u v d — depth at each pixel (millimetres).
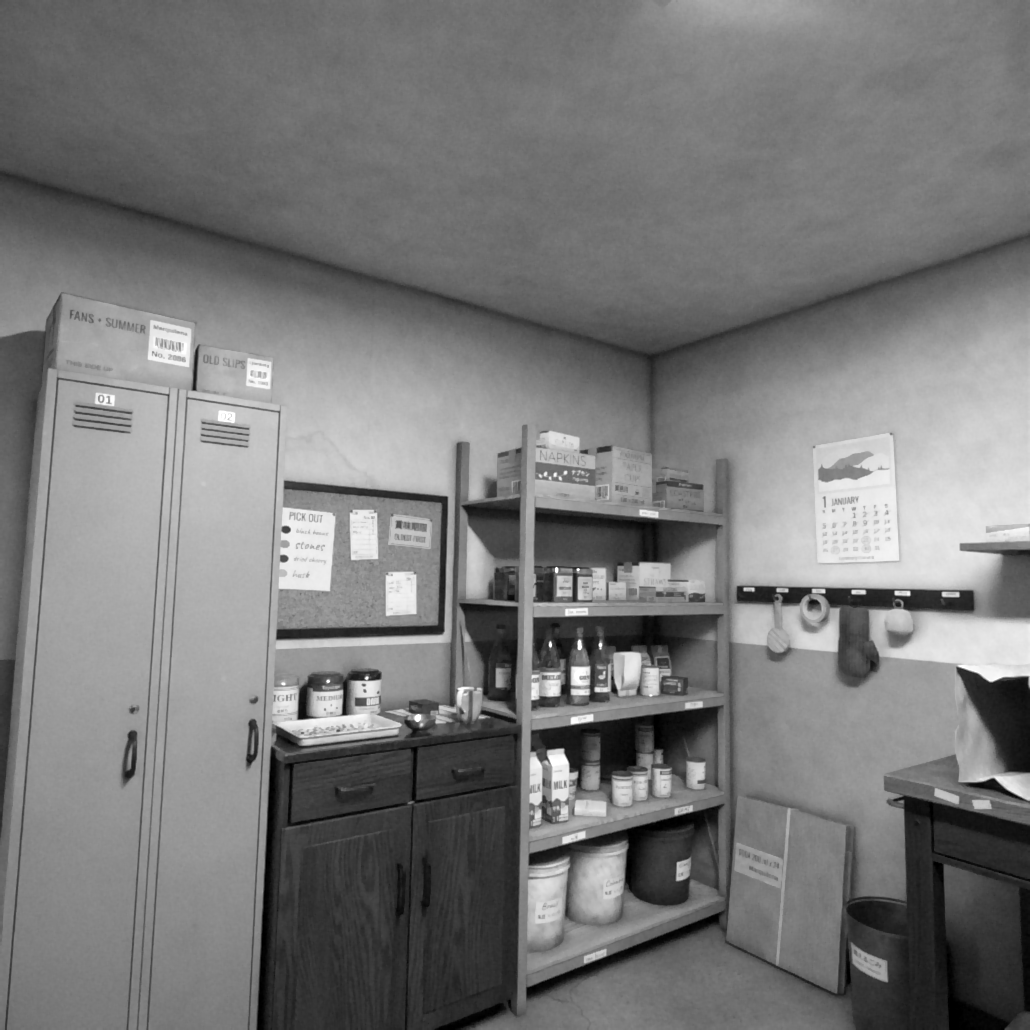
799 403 2811
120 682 1737
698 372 3225
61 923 1638
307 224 2234
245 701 1903
